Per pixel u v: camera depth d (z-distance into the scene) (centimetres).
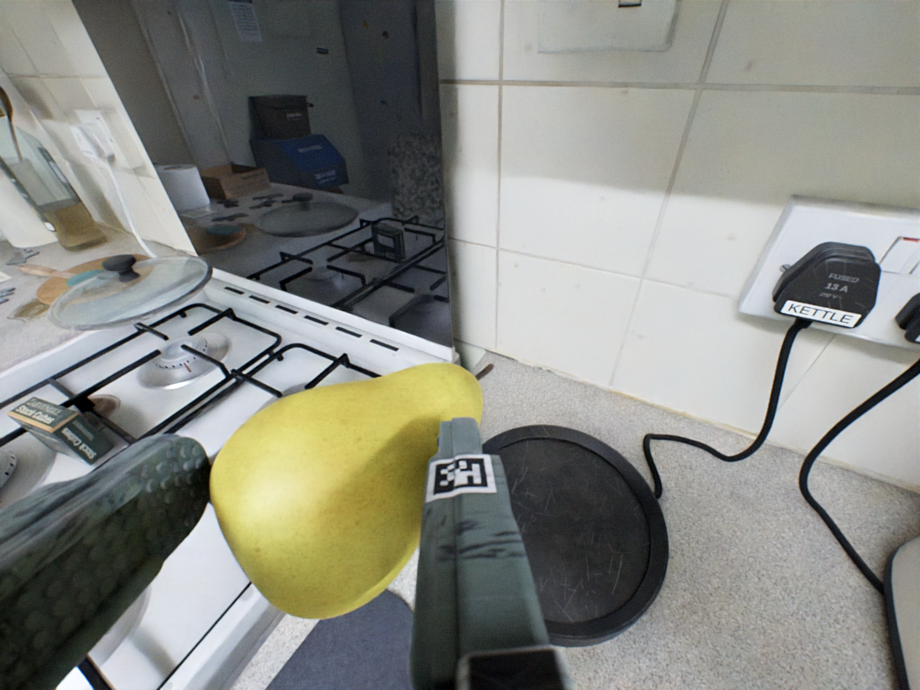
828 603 28.1
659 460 37.8
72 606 7.1
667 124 27.9
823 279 24.3
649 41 23.8
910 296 24.8
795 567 30.0
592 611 26.9
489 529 6.2
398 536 10.0
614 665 25.8
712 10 23.5
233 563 35.2
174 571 34.8
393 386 12.4
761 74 24.1
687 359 38.1
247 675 26.0
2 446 42.8
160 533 9.3
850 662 25.5
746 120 25.7
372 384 12.3
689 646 26.4
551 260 39.2
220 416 49.1
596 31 24.8
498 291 44.9
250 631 29.8
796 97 23.9
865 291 23.6
